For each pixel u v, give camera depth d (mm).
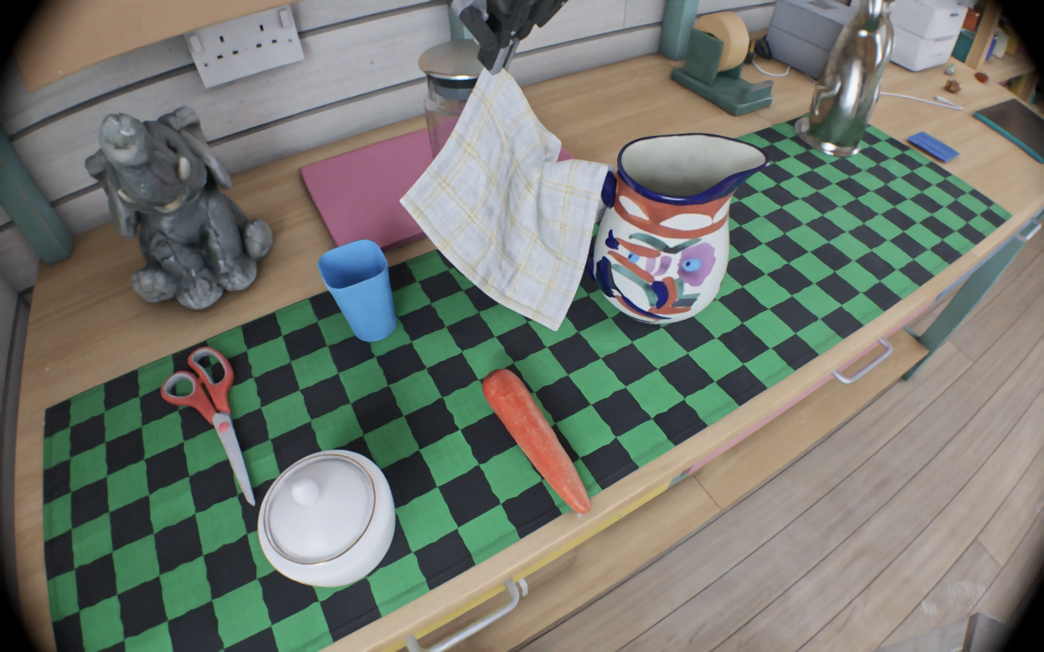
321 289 619
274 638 372
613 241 495
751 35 1138
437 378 527
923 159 792
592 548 1119
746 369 526
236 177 789
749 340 551
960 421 1454
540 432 446
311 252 664
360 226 673
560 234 508
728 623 1142
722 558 1241
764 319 570
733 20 841
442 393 517
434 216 465
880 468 1373
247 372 539
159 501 444
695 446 474
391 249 663
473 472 462
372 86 819
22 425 497
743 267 625
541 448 440
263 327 580
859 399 1342
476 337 563
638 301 509
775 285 604
